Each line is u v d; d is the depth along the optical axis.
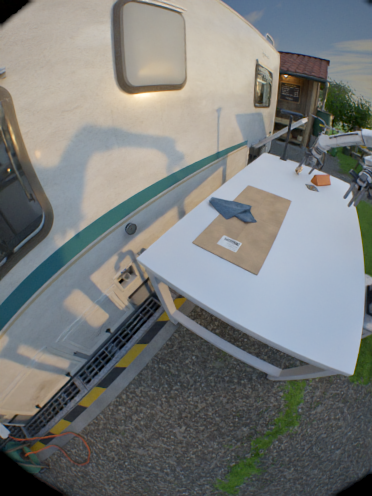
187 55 0.562
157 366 0.881
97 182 0.586
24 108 0.229
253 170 1.076
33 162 0.342
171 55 0.481
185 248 0.611
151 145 0.724
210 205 0.789
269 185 0.933
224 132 1.181
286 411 0.617
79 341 0.755
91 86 0.364
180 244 0.625
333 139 0.704
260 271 0.537
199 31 0.493
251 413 0.647
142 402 0.701
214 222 0.700
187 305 1.190
